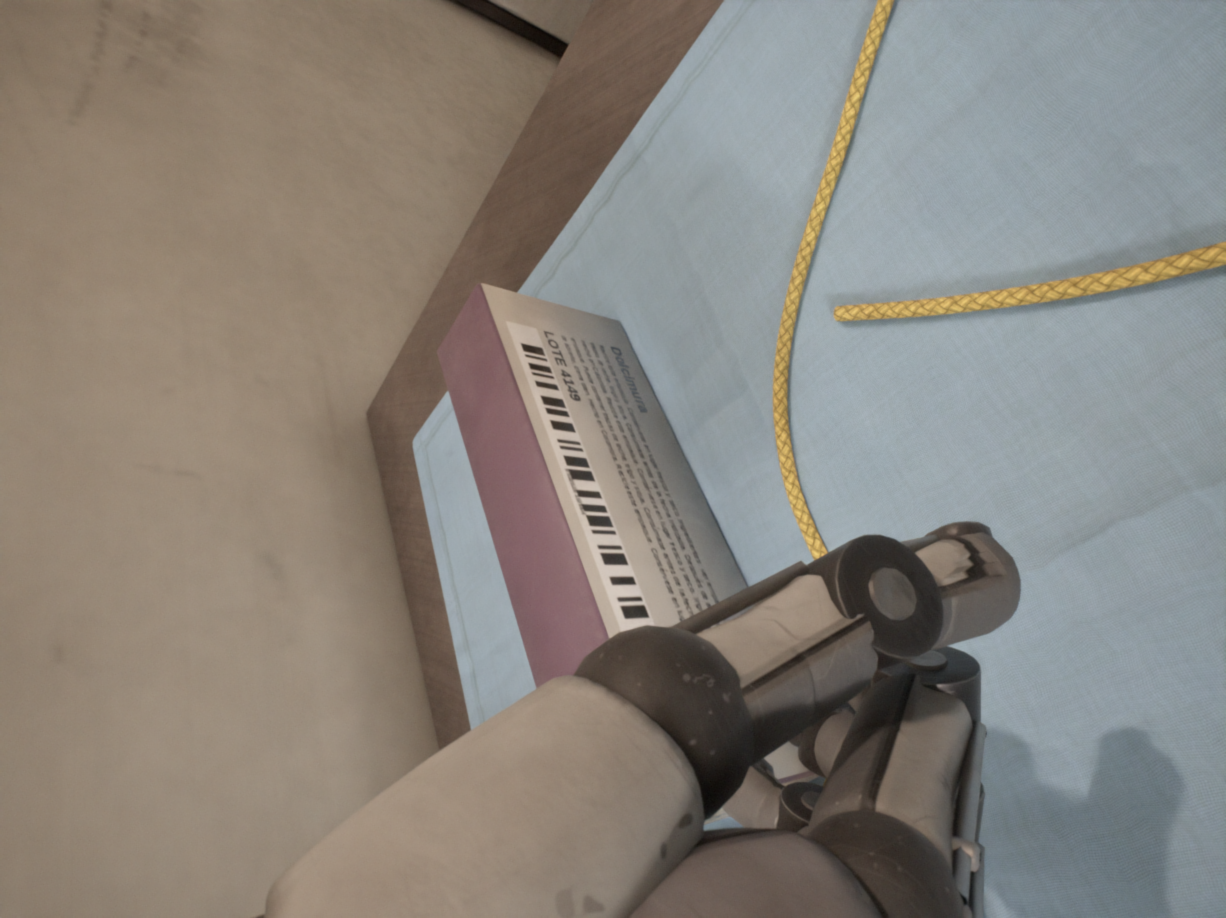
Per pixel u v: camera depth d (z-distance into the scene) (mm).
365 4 840
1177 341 142
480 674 324
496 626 317
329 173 597
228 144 548
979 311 171
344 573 383
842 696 78
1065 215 159
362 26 800
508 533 206
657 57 268
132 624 313
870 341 191
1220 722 132
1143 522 143
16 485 322
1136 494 145
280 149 580
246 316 454
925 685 93
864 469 189
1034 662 156
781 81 221
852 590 81
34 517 318
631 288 266
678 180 252
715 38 244
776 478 210
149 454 364
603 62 293
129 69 537
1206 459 137
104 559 323
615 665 70
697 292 240
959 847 72
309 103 645
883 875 62
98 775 276
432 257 605
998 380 166
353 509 411
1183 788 136
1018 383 163
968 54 178
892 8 195
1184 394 140
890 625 81
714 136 241
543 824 54
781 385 207
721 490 225
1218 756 132
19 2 516
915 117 187
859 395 192
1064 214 159
